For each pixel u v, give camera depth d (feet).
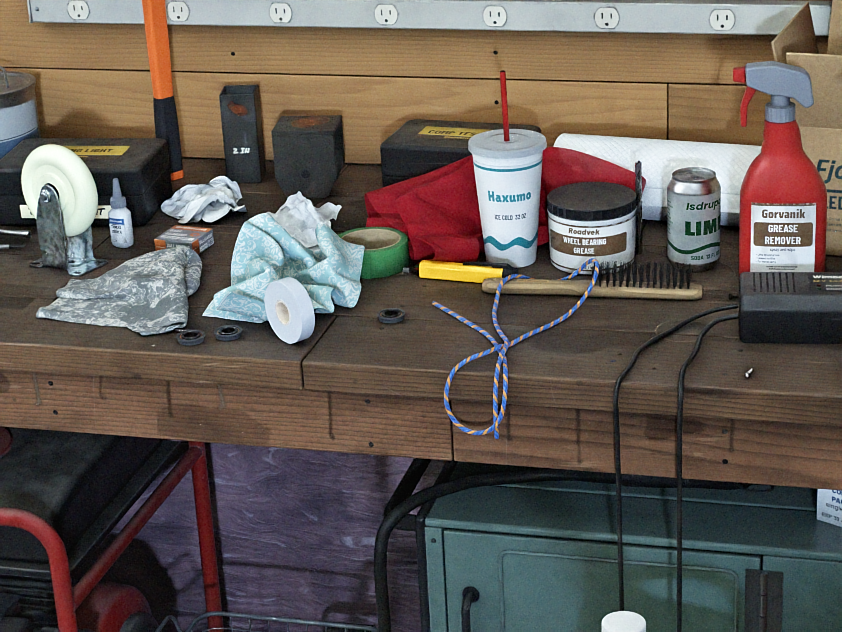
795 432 7.023
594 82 9.094
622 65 9.025
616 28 8.869
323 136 9.000
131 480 9.418
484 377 7.183
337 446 7.548
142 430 7.755
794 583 7.680
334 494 10.377
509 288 7.858
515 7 8.954
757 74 7.471
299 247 7.983
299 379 7.393
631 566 7.837
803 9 8.344
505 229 8.071
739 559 7.697
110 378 7.699
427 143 8.729
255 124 9.261
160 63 9.244
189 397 7.638
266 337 7.591
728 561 7.713
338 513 10.426
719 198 7.919
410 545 10.383
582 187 8.182
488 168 7.971
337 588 10.587
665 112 9.059
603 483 8.224
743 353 7.225
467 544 7.998
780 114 7.500
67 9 9.549
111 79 9.739
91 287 8.137
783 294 7.260
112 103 9.789
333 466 10.293
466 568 8.044
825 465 7.043
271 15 9.277
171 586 10.869
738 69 7.499
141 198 8.813
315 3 9.201
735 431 7.084
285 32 9.398
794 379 6.991
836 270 7.950
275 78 9.505
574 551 7.879
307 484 10.404
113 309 7.903
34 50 9.788
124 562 10.894
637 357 7.239
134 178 8.765
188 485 10.563
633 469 7.252
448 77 9.291
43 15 9.595
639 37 8.953
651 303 7.720
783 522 7.835
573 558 7.883
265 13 9.286
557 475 8.187
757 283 7.368
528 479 8.200
